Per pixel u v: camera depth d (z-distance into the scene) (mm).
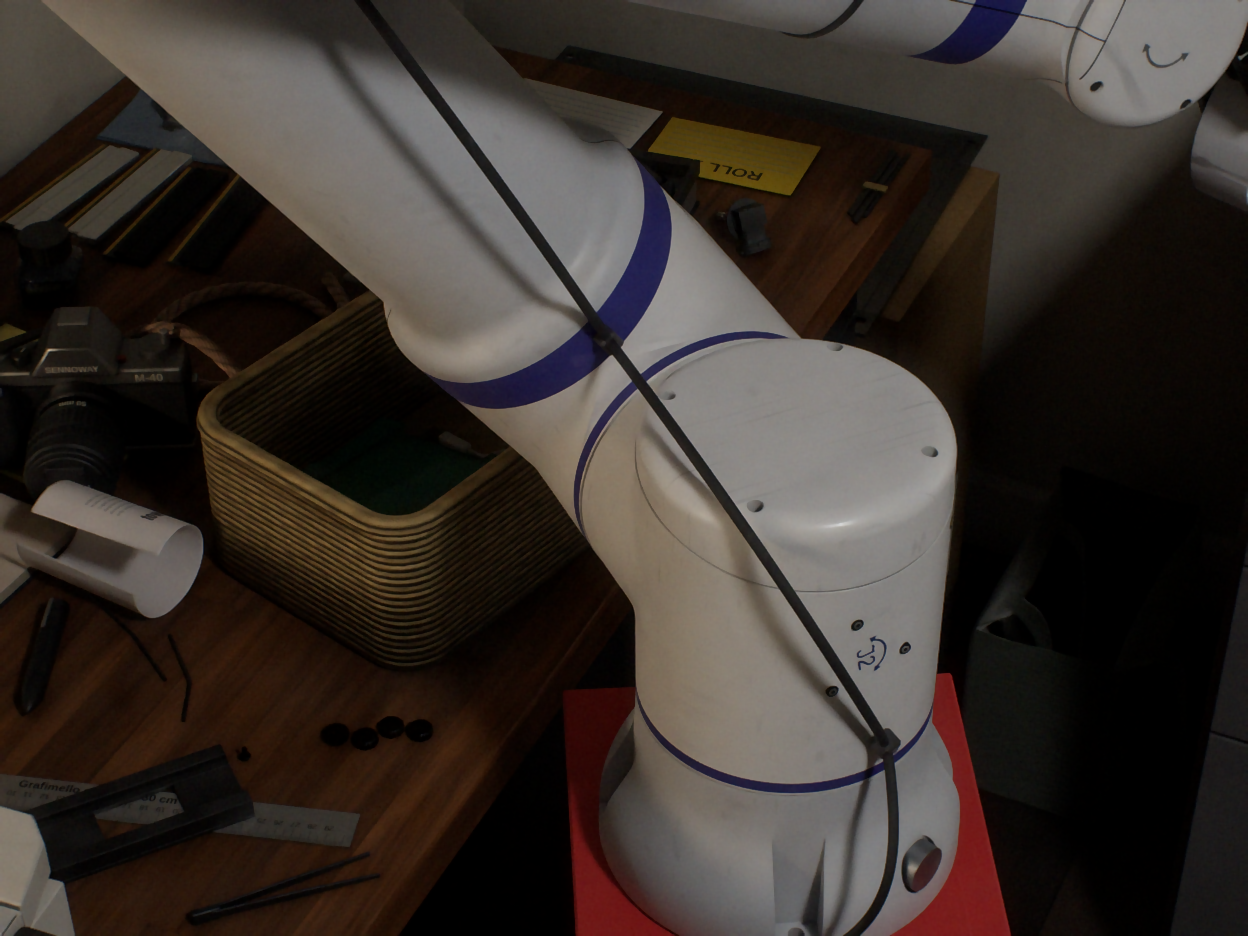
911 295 2245
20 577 1600
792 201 1946
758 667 1220
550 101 2061
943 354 2394
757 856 1297
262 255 1894
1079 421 2628
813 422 1222
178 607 1588
